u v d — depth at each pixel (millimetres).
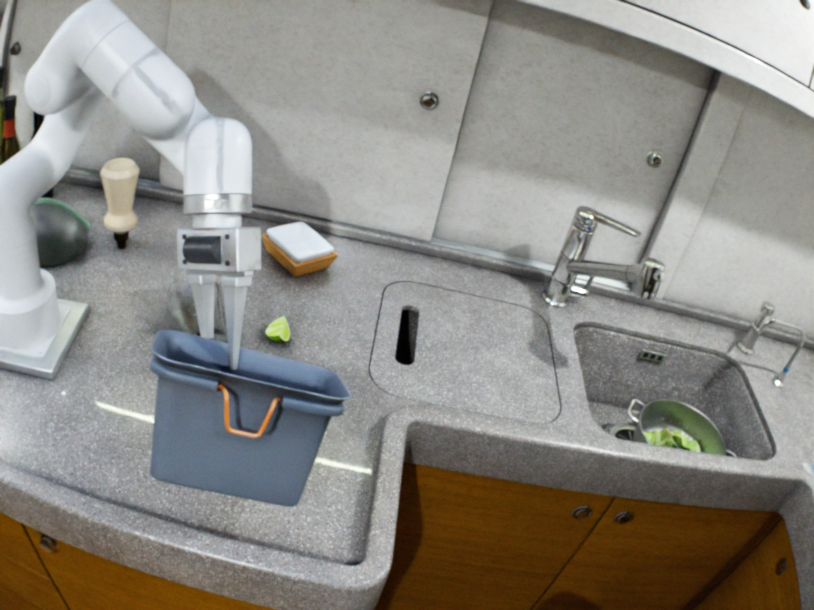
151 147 1260
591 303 1307
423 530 1074
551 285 1255
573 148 1196
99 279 1033
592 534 1053
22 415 755
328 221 1310
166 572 683
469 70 1105
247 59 1119
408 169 1231
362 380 976
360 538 743
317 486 794
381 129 1186
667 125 1144
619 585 1159
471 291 1245
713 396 1302
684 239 1255
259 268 675
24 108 1208
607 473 932
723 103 1072
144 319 978
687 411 1263
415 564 1143
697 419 1253
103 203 1237
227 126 635
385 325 1101
